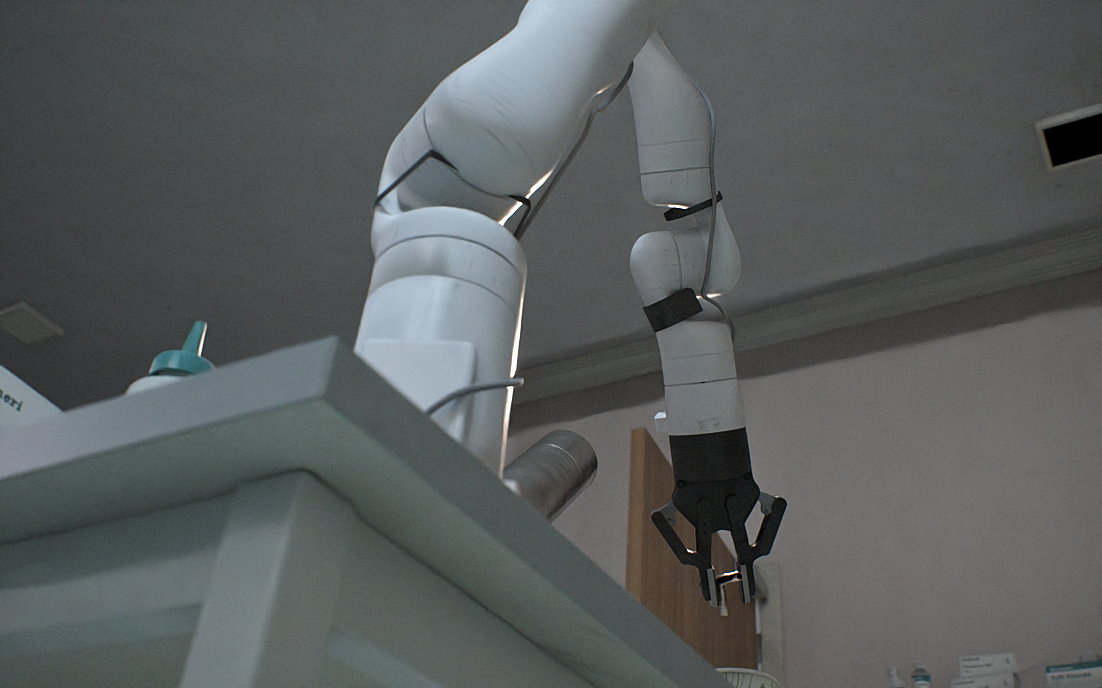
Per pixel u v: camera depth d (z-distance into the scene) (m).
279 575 0.410
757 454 4.081
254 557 0.420
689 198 1.037
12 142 3.462
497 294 0.627
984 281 3.994
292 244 3.767
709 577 1.062
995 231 3.455
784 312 4.305
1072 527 3.371
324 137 3.344
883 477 3.781
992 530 3.491
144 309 4.143
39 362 4.501
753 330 4.366
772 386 4.224
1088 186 3.265
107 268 3.955
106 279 4.009
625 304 3.896
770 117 3.145
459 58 3.057
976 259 3.990
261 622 0.399
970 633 3.343
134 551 0.468
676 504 1.065
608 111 3.172
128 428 0.439
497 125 0.677
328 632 0.426
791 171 3.311
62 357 4.457
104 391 4.647
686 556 1.061
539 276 3.805
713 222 1.032
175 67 3.163
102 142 3.434
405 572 0.489
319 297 4.000
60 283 4.050
